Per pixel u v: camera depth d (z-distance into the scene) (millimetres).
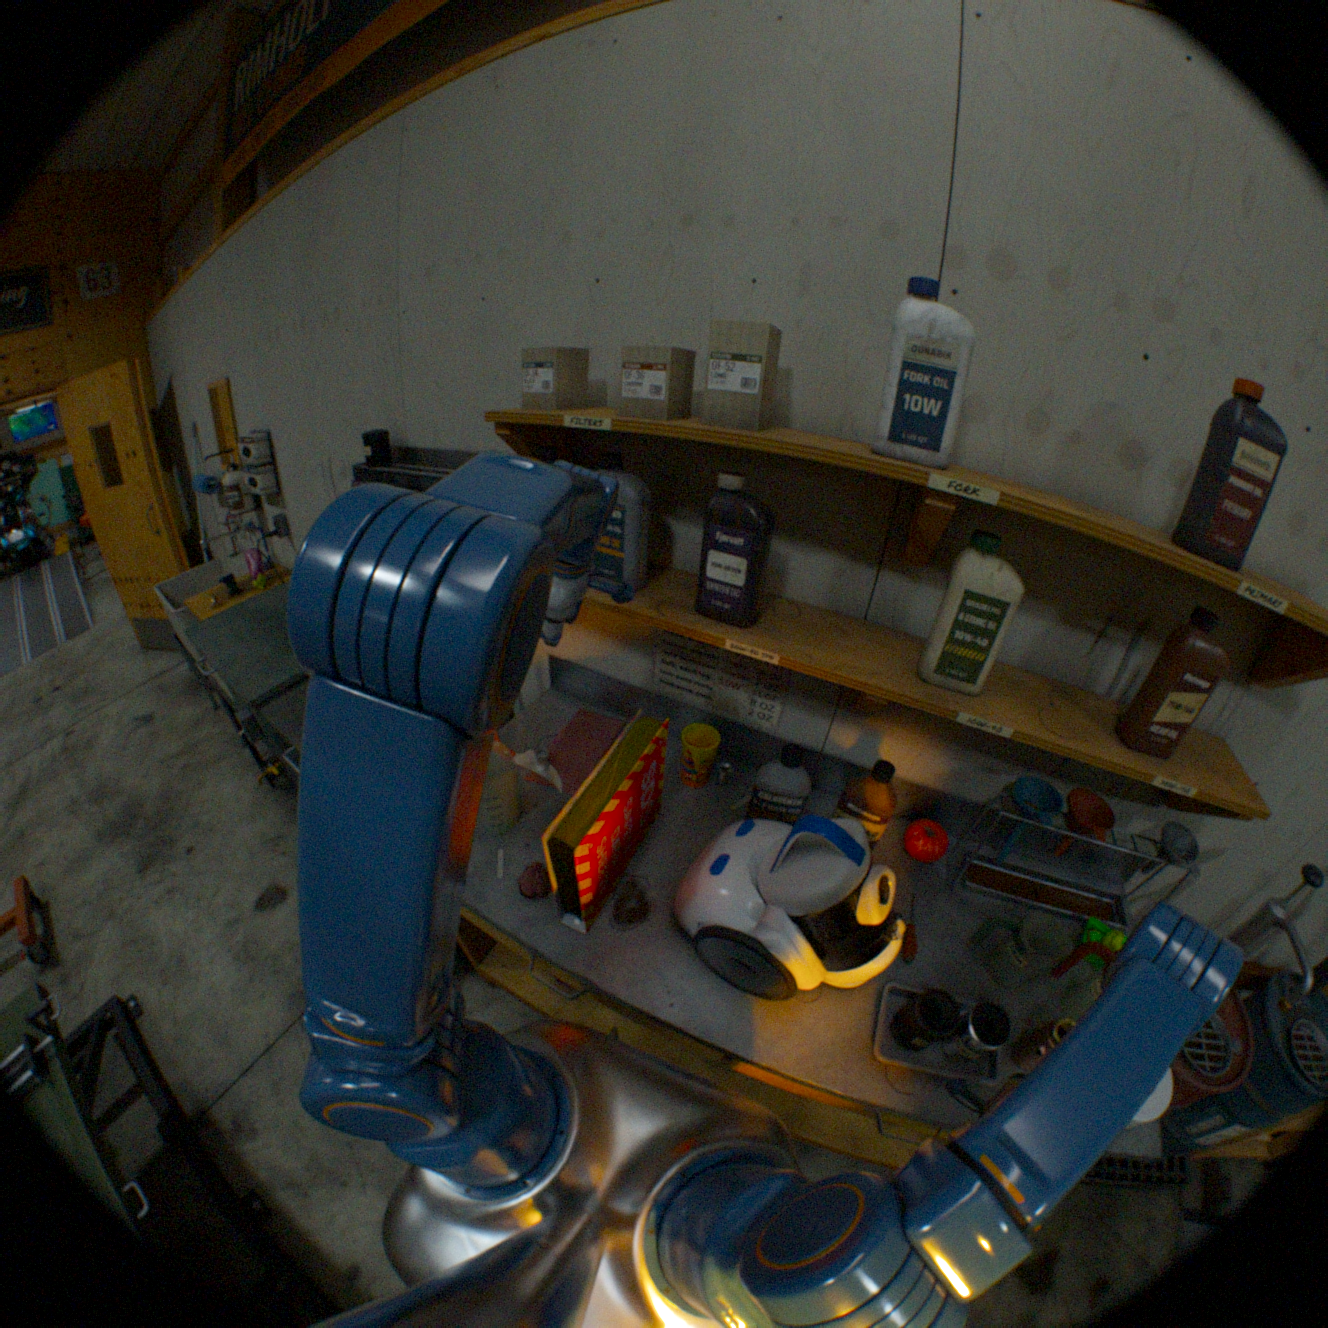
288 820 1701
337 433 1263
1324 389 282
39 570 2840
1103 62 235
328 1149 745
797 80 435
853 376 645
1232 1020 489
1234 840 595
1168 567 528
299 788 168
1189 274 338
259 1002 1044
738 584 717
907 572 748
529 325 832
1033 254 441
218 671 1169
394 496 170
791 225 567
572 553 501
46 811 1271
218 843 1505
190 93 897
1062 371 500
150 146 1120
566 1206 224
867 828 821
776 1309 114
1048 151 352
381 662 154
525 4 556
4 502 2635
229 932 1209
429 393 1023
